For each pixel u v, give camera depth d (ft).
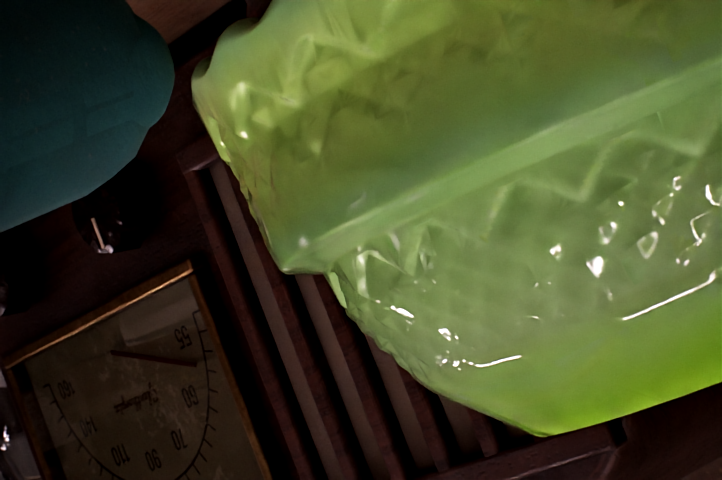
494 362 0.689
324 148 0.669
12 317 2.322
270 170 0.707
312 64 0.657
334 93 0.659
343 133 0.658
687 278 0.638
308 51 0.659
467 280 0.666
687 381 0.674
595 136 0.625
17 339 2.324
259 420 1.982
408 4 0.627
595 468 1.659
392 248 0.683
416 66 0.633
